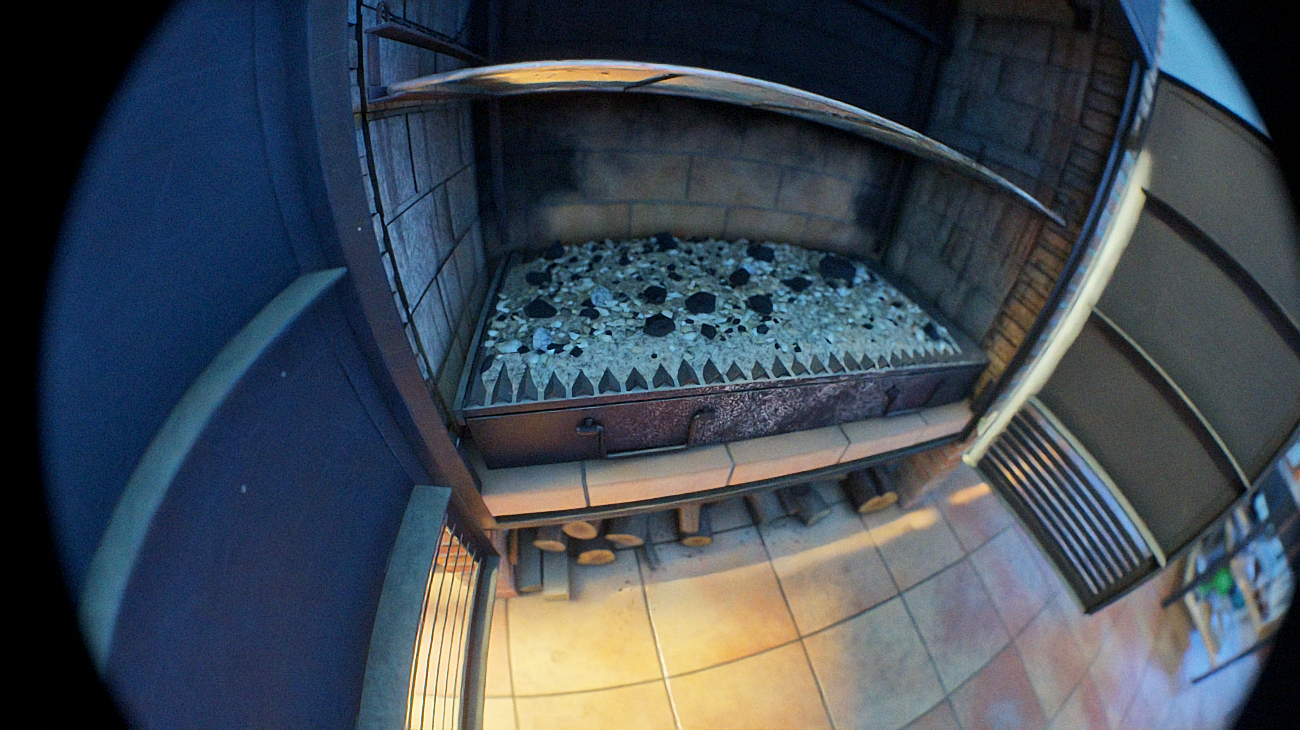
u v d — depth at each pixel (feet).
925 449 2.392
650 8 1.455
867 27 1.627
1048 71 1.019
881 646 2.295
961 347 2.073
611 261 2.133
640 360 1.528
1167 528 0.852
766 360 1.668
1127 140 0.734
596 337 1.552
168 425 0.185
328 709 0.391
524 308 1.627
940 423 2.169
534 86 1.375
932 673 2.074
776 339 1.718
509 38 1.385
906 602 2.570
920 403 2.158
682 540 2.780
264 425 0.415
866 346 1.836
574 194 2.233
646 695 2.005
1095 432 1.396
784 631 2.412
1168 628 1.534
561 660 2.108
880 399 1.976
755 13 1.548
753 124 2.134
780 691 2.067
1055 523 1.659
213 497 0.274
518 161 1.965
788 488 2.975
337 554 0.592
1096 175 1.049
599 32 1.506
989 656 2.096
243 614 0.277
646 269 2.090
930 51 1.731
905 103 2.093
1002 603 2.466
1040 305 1.713
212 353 0.285
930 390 2.083
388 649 0.626
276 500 0.430
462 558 1.787
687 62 1.754
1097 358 1.334
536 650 2.128
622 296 1.776
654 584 2.629
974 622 2.365
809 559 2.876
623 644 2.260
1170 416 0.880
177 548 0.177
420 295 1.276
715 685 2.094
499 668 1.975
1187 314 0.700
